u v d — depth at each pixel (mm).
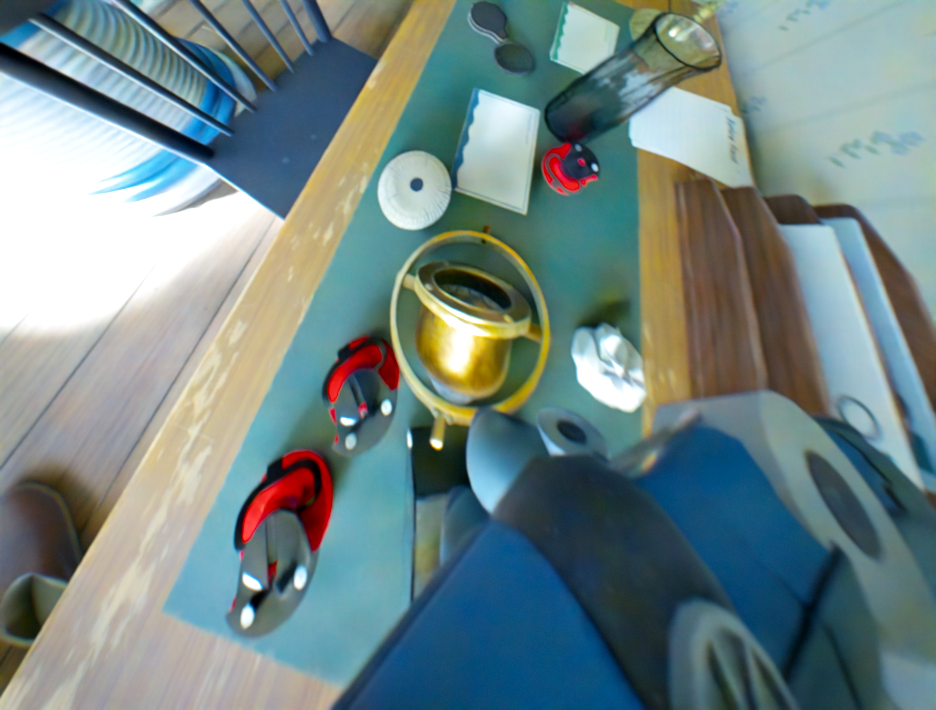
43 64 330
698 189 376
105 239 831
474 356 215
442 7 498
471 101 416
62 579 549
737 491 53
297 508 203
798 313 272
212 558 202
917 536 58
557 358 292
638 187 400
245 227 906
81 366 710
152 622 187
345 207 323
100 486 633
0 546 551
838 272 279
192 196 875
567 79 470
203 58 900
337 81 712
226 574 200
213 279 833
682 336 323
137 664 180
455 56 451
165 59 750
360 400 224
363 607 203
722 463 56
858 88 398
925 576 55
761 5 585
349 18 1370
